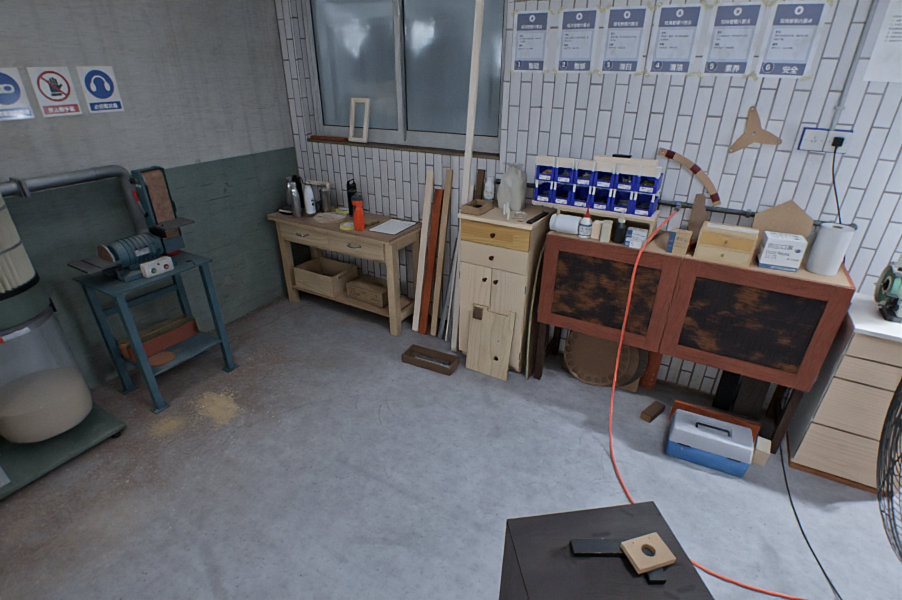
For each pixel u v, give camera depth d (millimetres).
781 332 2041
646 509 1238
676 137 2294
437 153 3005
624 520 1207
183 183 2948
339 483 2157
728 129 2170
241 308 3582
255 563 1795
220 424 2509
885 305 1861
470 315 2918
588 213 2322
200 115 2933
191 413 2587
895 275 1837
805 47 1907
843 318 2056
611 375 2792
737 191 2255
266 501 2060
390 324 3346
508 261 2618
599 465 2264
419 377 2912
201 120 2946
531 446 2380
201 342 2830
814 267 1971
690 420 2287
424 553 1843
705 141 2238
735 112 2128
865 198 2011
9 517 1951
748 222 2285
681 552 1123
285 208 3451
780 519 1978
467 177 2731
